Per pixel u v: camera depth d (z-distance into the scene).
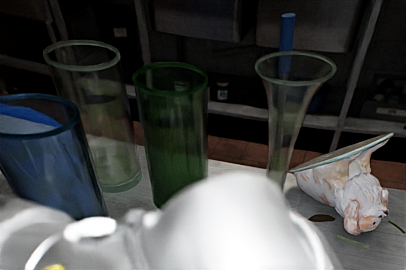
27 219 0.180
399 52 2.459
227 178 0.126
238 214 0.121
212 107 2.426
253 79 2.737
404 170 2.280
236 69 2.785
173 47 2.822
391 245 0.572
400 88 2.370
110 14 2.551
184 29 2.170
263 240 0.118
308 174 0.612
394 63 2.501
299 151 2.442
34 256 0.156
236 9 2.031
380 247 0.568
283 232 0.124
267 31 2.051
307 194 0.641
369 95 2.337
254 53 2.680
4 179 0.670
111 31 2.423
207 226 0.120
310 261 0.128
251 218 0.121
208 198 0.123
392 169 2.289
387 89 2.310
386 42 2.442
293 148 2.468
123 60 2.543
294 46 2.062
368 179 0.551
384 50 2.470
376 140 0.506
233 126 2.672
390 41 2.434
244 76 2.773
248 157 2.387
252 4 2.198
